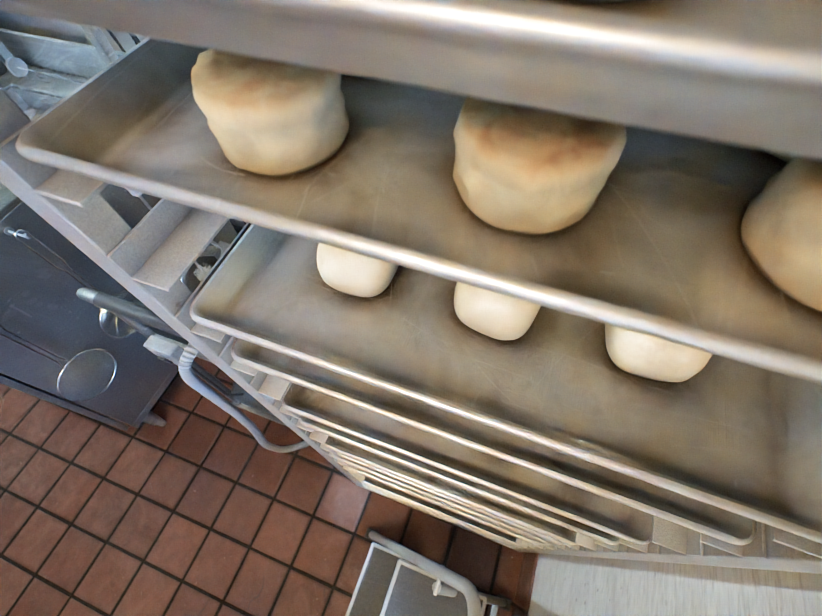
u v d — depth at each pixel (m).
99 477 1.413
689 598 0.465
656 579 0.540
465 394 0.293
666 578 0.519
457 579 0.690
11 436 1.498
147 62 0.220
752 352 0.116
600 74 0.077
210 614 1.200
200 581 1.244
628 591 0.601
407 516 1.322
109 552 1.292
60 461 1.444
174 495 1.375
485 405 0.288
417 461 0.551
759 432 0.273
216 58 0.177
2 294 0.875
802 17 0.112
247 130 0.173
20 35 1.040
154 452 1.451
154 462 1.433
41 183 0.200
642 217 0.176
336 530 1.306
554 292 0.128
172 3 0.096
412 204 0.184
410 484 0.708
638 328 0.123
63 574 1.264
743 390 0.289
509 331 0.290
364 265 0.305
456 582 0.688
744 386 0.290
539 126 0.147
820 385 0.266
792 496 0.251
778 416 0.278
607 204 0.180
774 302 0.152
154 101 0.225
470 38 0.073
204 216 0.290
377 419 0.514
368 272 0.306
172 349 0.924
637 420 0.280
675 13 0.115
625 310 0.123
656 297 0.154
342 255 0.305
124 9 0.104
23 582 1.256
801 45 0.059
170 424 1.503
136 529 1.324
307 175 0.196
